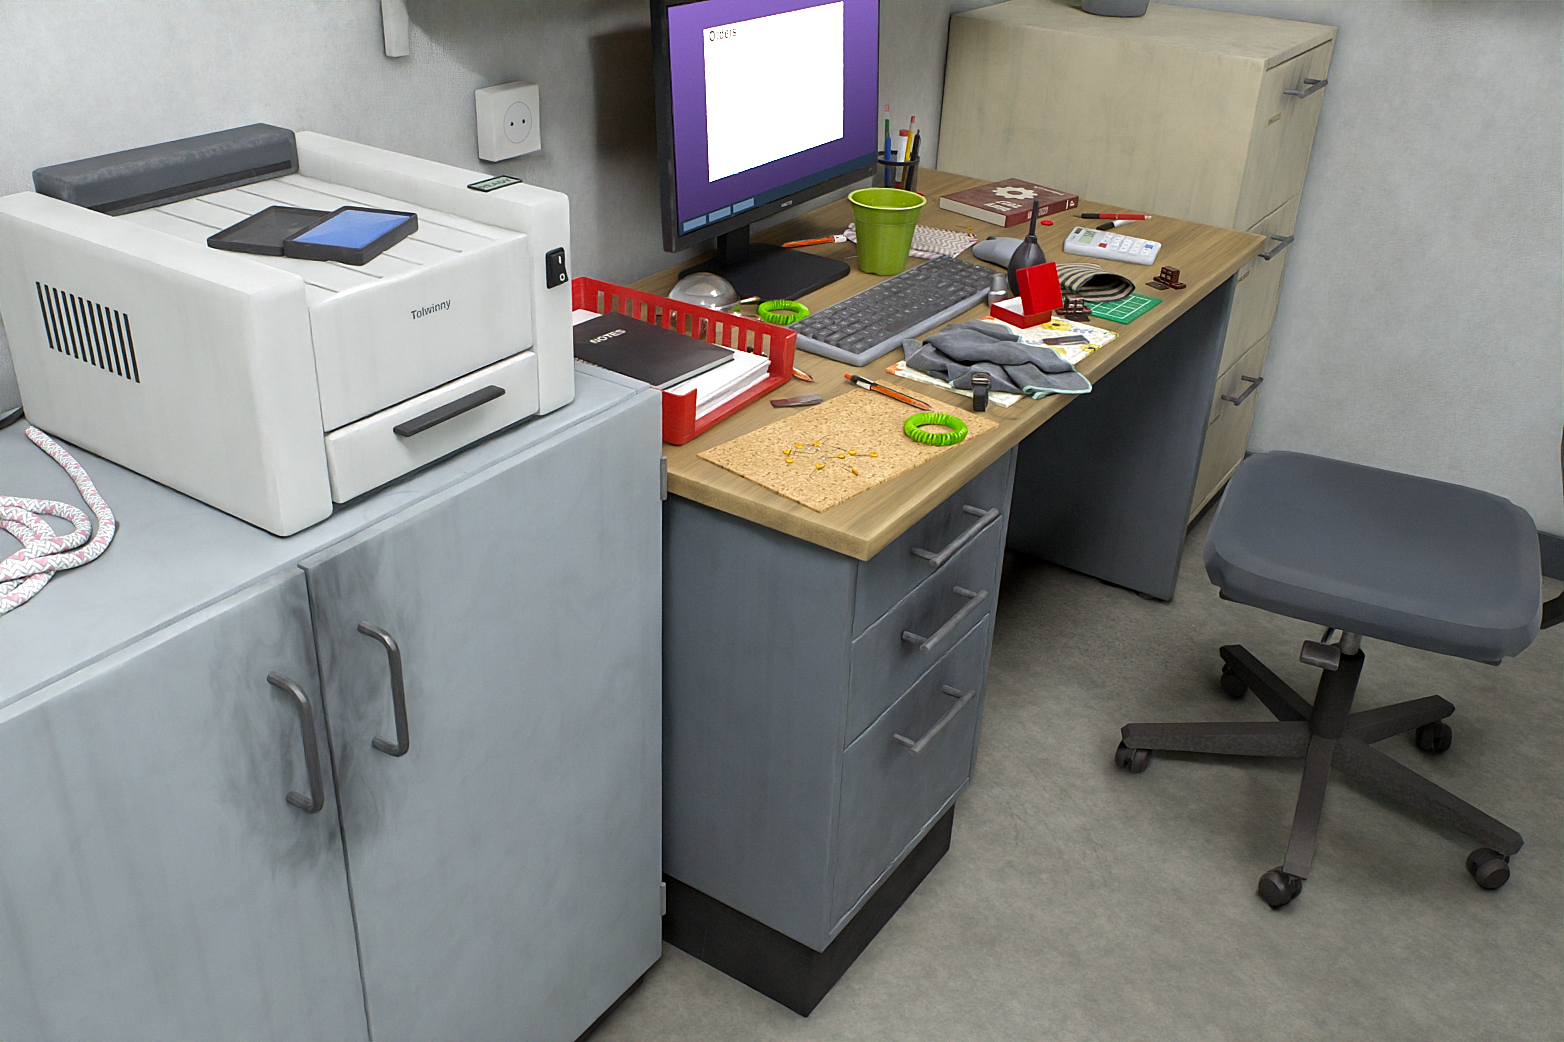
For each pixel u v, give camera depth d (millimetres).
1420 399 2975
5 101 1269
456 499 1249
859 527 1470
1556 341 2790
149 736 1044
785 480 1550
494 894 1480
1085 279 2090
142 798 1055
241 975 1201
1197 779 2315
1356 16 2767
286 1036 1271
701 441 1636
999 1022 1852
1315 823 2078
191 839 1108
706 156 1893
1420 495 2167
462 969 1472
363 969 1336
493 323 1284
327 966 1290
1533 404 2857
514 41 1769
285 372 1097
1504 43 2646
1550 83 2630
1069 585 2845
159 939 1111
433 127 1700
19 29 1261
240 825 1147
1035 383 1788
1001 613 2741
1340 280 2973
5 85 1265
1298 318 3052
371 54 1591
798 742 1643
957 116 2762
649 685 1617
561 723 1491
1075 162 2666
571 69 1870
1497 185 2743
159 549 1138
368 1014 1365
